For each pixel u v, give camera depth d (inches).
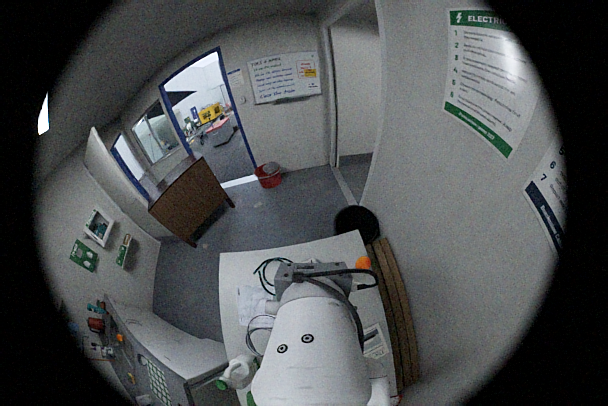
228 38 22.95
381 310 13.45
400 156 23.38
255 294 18.68
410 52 7.41
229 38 23.12
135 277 24.14
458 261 8.41
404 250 25.25
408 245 23.75
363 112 55.52
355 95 48.65
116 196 21.78
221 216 68.51
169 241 57.04
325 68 42.05
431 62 5.39
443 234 13.11
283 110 56.70
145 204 32.69
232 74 37.72
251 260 23.28
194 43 17.96
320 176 78.59
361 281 18.07
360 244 22.65
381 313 13.06
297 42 31.19
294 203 68.25
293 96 51.38
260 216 65.61
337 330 2.19
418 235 20.32
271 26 22.96
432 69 6.13
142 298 21.14
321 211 63.07
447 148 10.57
